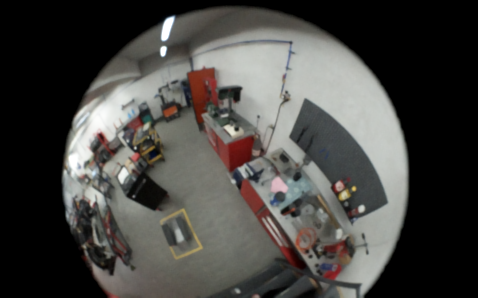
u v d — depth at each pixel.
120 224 1.485
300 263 1.223
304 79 0.567
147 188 1.323
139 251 1.301
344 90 0.314
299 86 0.667
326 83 0.417
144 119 2.744
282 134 1.263
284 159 1.219
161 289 0.962
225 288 1.179
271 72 0.788
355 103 0.294
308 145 0.929
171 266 1.294
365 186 0.469
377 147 0.262
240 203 1.931
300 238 0.841
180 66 2.169
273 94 0.999
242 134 1.518
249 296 0.746
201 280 1.231
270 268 1.242
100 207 1.525
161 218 1.722
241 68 1.061
